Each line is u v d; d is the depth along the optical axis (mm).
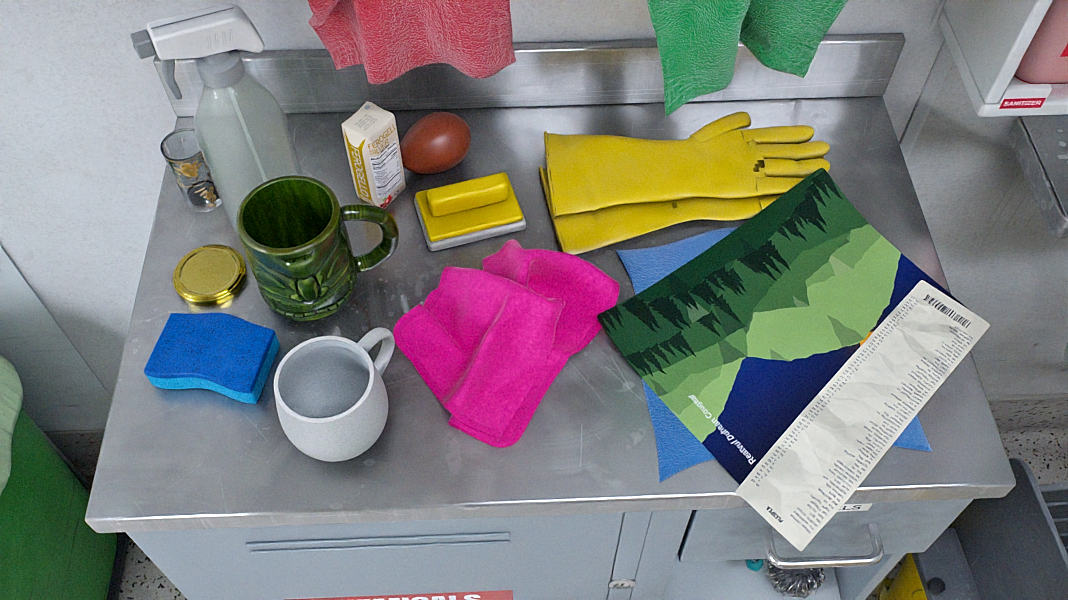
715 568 1237
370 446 817
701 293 931
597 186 982
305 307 882
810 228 970
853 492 818
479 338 887
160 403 867
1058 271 1410
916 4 1003
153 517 807
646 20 1006
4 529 1292
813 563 892
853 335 904
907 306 922
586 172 993
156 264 954
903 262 953
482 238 967
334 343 806
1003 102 914
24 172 1153
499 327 860
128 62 1023
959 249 1356
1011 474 828
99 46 1004
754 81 1058
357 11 710
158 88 1054
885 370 881
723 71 758
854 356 889
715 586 1224
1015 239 1343
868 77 1060
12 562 1312
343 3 734
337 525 865
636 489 820
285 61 1008
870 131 1055
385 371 885
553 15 996
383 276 945
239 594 1006
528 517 868
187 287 927
